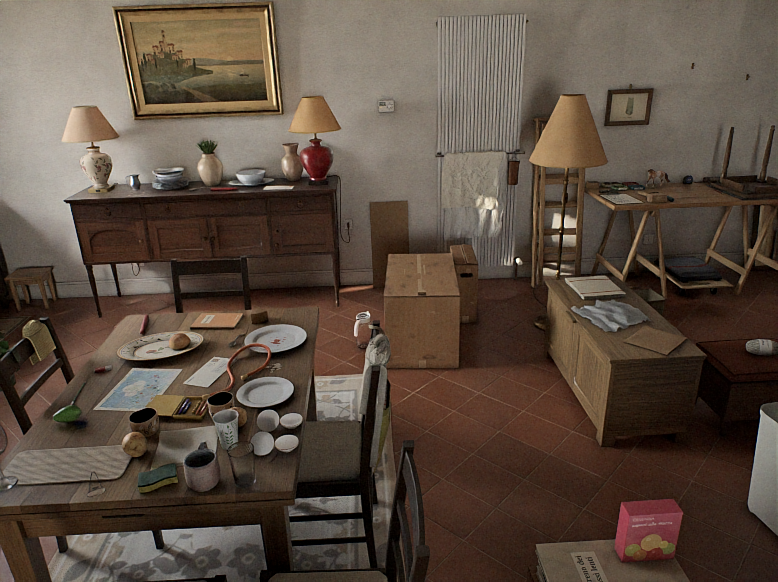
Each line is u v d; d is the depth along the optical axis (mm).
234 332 2695
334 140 4792
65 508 1703
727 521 2562
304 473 2227
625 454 2994
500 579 2321
